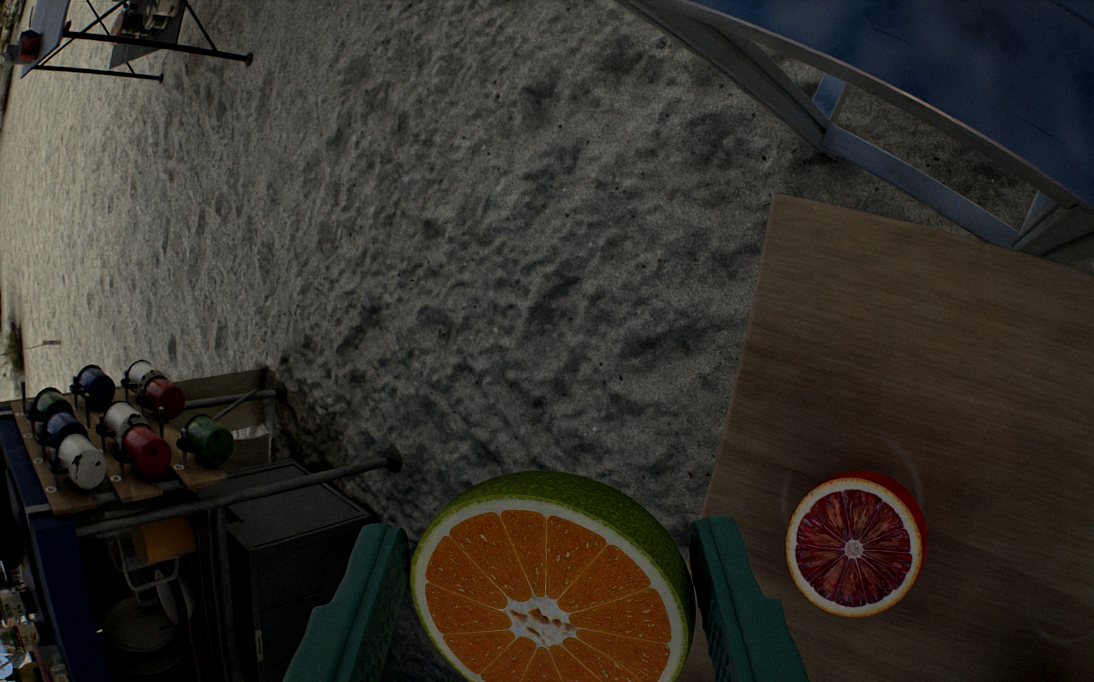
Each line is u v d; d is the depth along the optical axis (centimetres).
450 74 142.9
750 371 34.2
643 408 119.7
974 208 71.7
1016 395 25.6
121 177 291.4
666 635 14.5
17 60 172.3
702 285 111.3
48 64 494.5
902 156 88.8
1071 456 23.7
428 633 17.1
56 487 95.5
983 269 26.4
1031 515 25.0
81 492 97.9
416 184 151.0
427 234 149.6
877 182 91.8
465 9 139.3
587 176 123.5
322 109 173.0
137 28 183.7
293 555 148.7
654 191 115.4
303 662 11.7
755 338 34.0
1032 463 25.0
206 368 226.6
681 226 112.9
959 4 24.7
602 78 119.8
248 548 137.6
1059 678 22.9
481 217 139.7
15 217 606.8
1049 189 25.6
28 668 100.8
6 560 109.3
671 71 111.3
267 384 197.1
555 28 125.2
